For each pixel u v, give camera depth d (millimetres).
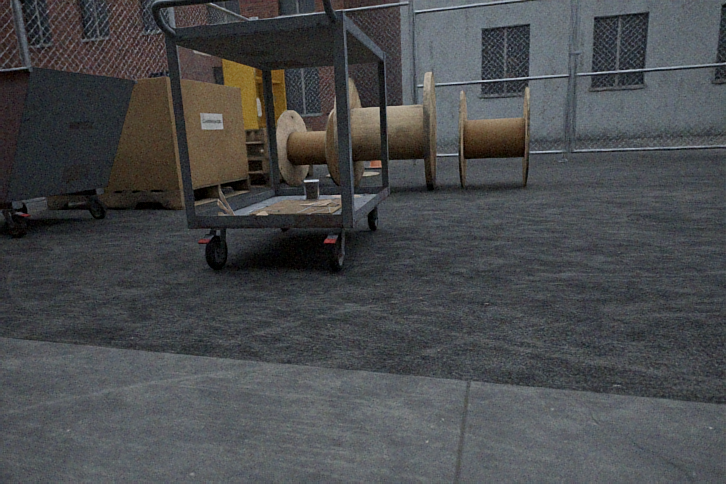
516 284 1474
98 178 3076
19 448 780
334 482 671
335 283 1567
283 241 2233
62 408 893
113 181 3535
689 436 733
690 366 940
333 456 725
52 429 828
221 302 1435
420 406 846
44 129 2539
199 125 3610
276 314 1317
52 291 1623
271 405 871
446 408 836
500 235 2150
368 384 928
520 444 733
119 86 2873
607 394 856
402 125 3730
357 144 3836
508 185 3960
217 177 3849
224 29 1572
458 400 859
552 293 1381
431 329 1171
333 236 1646
